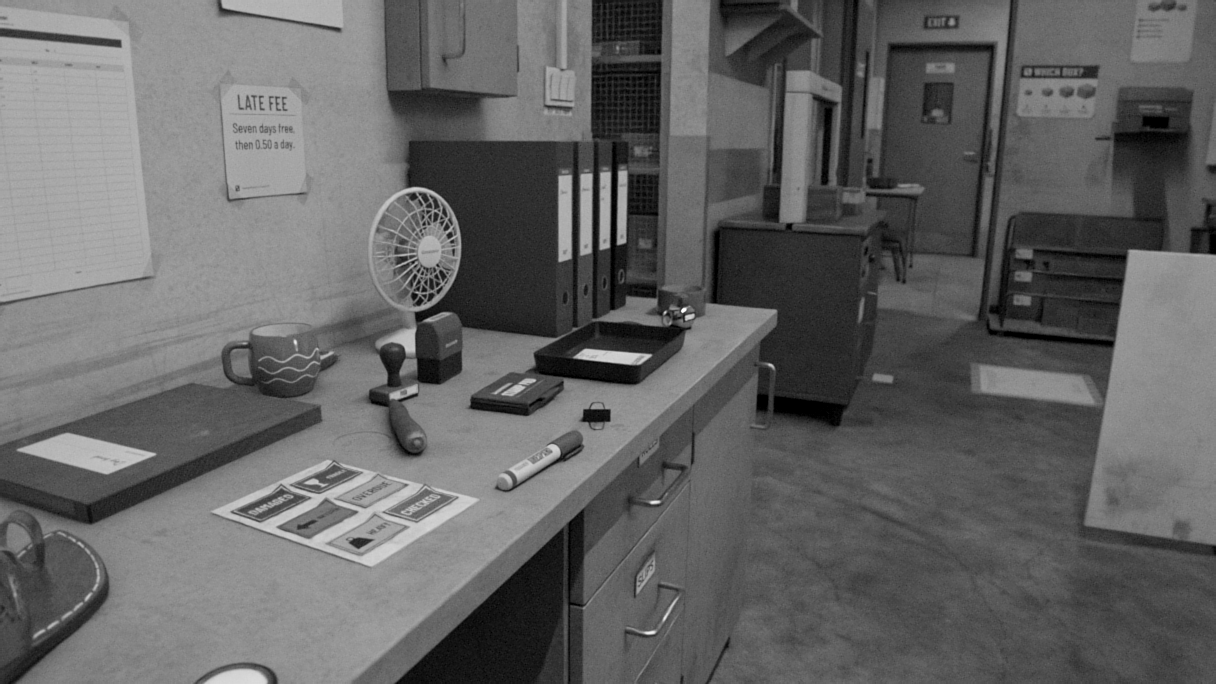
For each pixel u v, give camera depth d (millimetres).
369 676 517
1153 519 2184
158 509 726
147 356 1000
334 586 606
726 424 1456
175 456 797
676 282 3223
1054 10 4637
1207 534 2137
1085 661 1732
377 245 1276
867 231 3022
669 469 1170
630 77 3728
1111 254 4641
